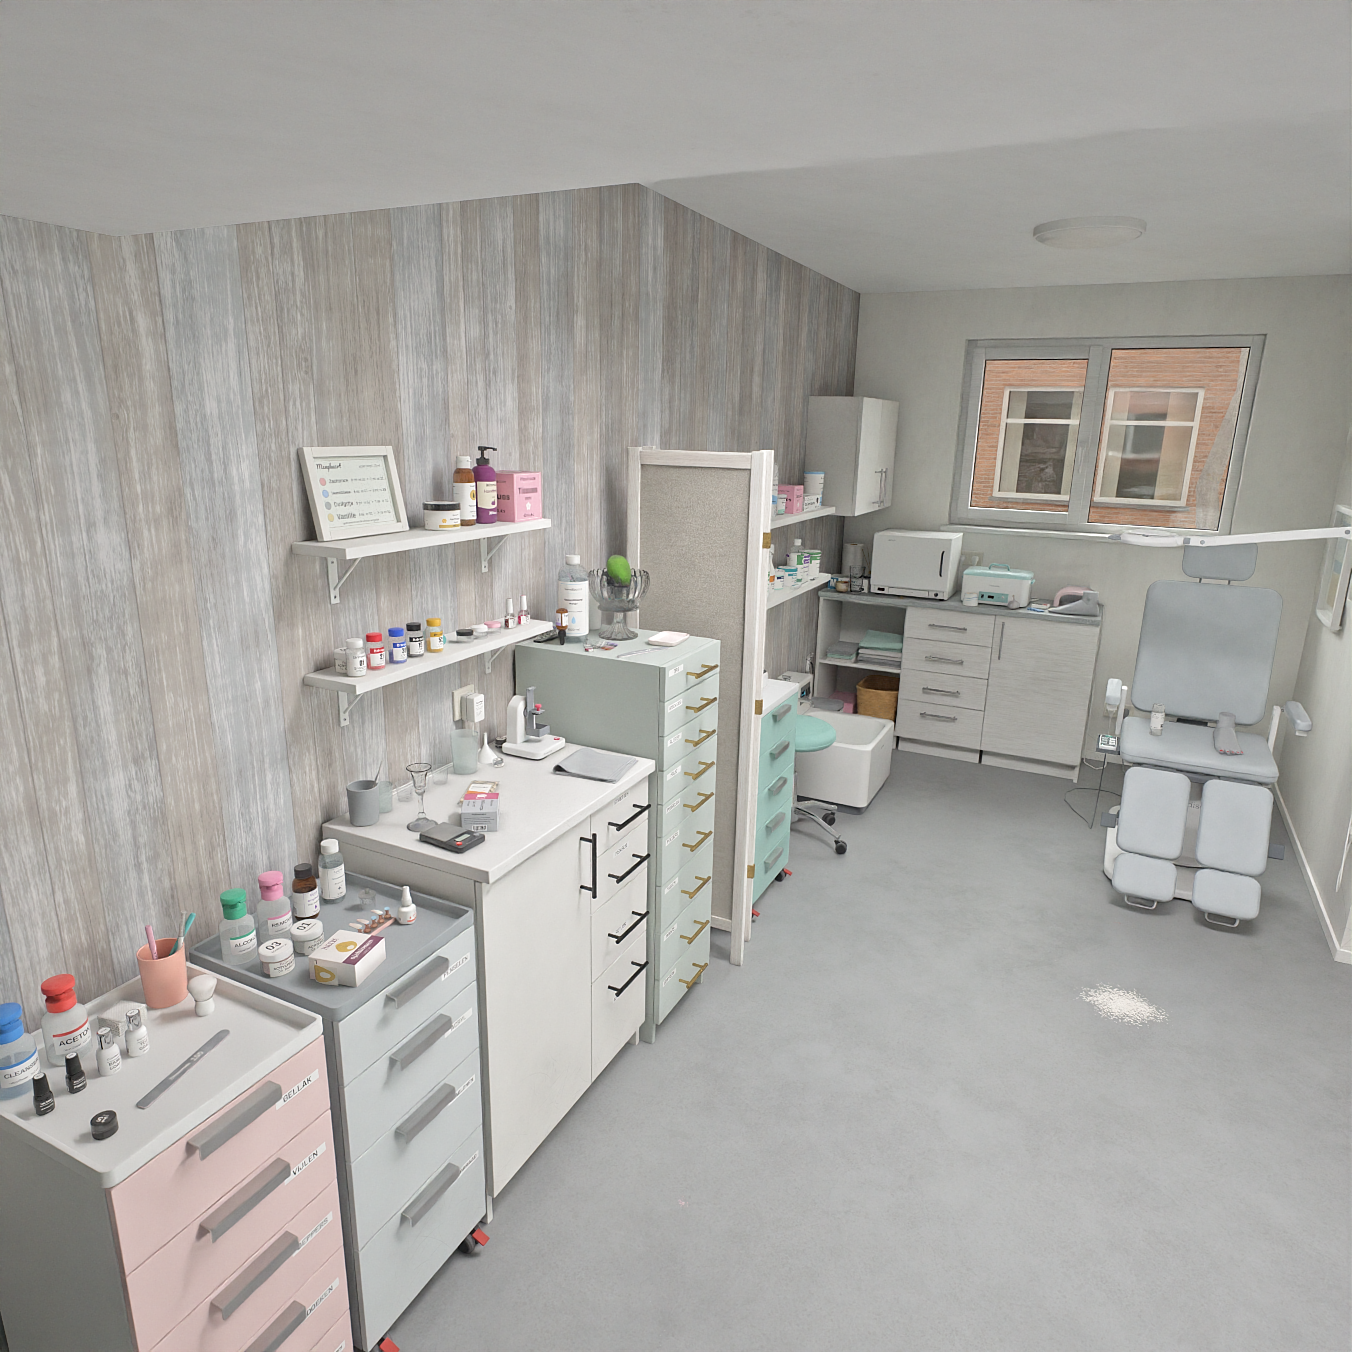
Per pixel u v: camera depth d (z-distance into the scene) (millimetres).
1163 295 4494
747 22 635
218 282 1639
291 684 1909
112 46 702
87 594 1506
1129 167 2576
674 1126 2384
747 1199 2164
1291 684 4632
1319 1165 2304
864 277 4568
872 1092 2522
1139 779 3538
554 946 2140
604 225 2725
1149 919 3453
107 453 1504
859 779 4247
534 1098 2153
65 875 1537
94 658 1531
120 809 1609
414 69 735
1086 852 3992
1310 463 4387
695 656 2543
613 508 2999
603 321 2792
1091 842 4091
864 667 5155
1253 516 4539
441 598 2296
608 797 2237
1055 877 3762
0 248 1326
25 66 748
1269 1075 2625
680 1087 2524
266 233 1712
